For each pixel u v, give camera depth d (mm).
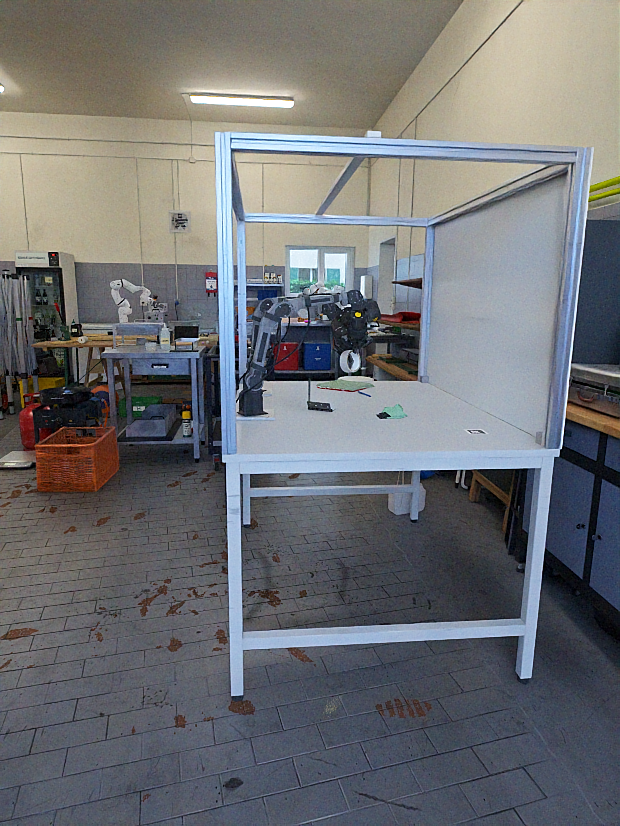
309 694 1760
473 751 1546
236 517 1602
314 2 4683
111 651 1961
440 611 2237
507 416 2001
